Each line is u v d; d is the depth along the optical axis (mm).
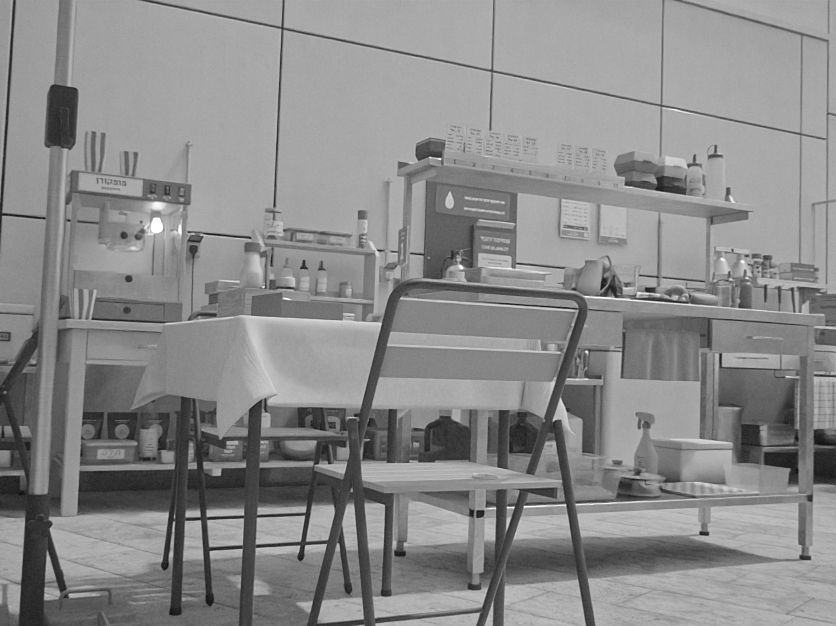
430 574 2972
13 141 4400
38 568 1967
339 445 2725
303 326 1901
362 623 1880
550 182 3366
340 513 1733
